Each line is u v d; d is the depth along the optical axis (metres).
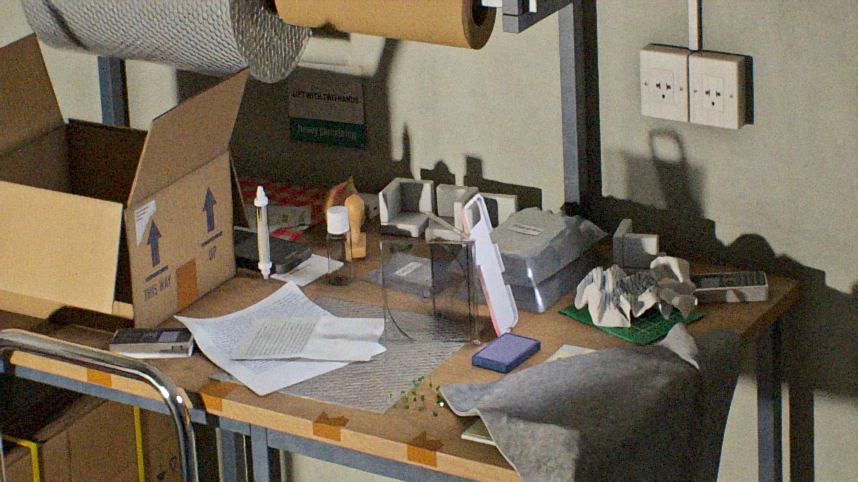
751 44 3.639
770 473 3.708
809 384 3.718
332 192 3.946
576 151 3.801
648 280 3.646
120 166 3.921
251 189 4.175
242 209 3.849
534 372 3.409
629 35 3.755
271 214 4.052
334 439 3.329
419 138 4.028
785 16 3.597
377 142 4.079
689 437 3.382
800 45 3.594
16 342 3.572
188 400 3.468
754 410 3.784
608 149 3.825
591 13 3.785
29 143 3.891
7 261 3.696
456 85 3.961
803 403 3.731
